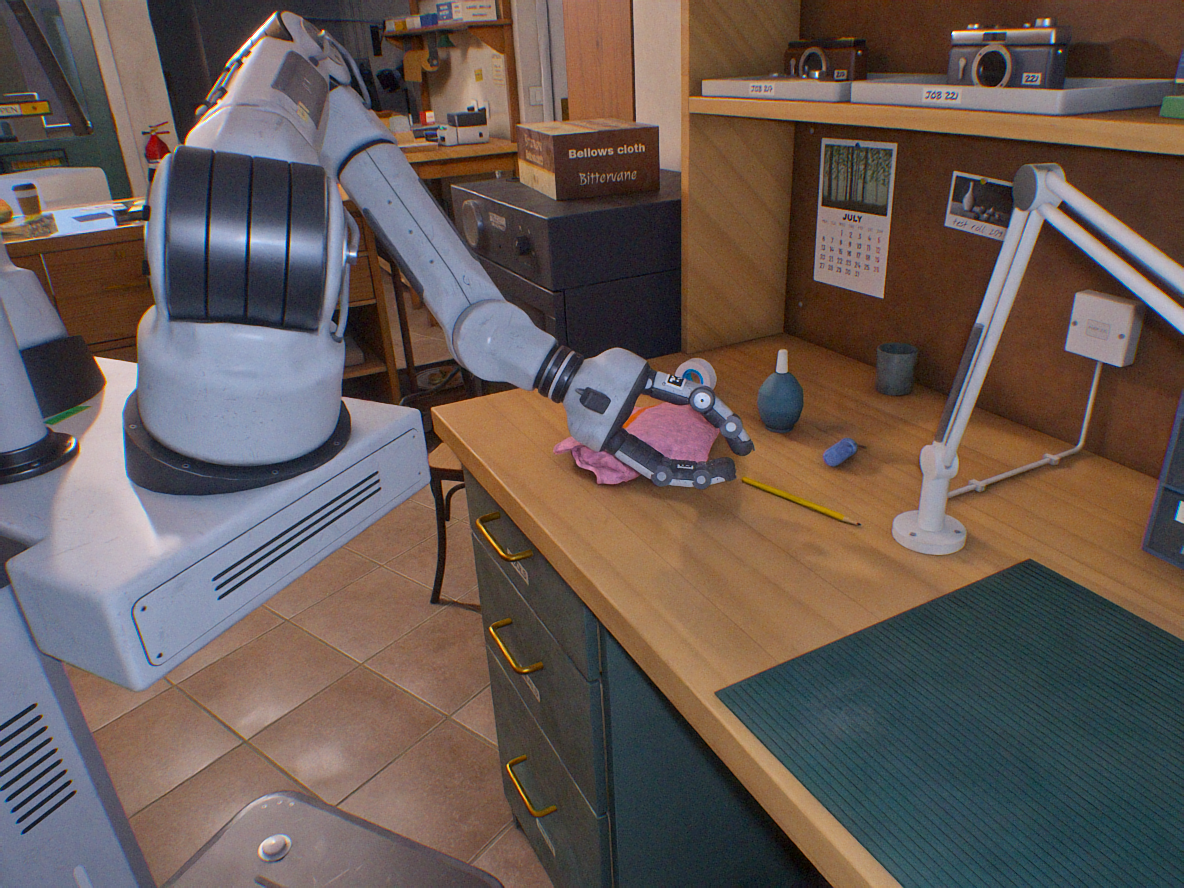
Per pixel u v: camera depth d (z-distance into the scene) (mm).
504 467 1036
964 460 993
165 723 1884
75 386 820
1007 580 771
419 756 1760
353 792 1685
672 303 1385
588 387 834
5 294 789
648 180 1394
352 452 697
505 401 1232
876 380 1186
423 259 888
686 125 1227
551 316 1306
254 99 674
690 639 721
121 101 5116
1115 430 960
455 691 1930
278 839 1263
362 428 732
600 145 1346
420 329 4481
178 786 1719
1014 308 1040
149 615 545
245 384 598
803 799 567
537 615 1089
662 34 1585
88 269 2415
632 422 1029
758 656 698
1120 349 906
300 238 564
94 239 2391
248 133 622
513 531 1086
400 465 752
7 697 584
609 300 1329
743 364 1321
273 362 607
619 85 1766
